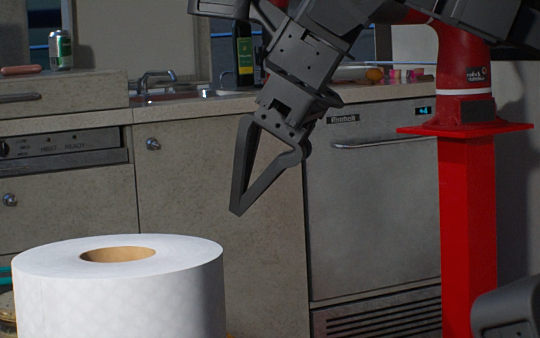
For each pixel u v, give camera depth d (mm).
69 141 2483
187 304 533
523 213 3044
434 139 2980
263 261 2759
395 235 2948
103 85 2498
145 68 3259
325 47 721
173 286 526
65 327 520
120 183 2554
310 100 666
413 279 2993
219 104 2638
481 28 693
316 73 724
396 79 3168
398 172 2932
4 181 2418
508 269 3139
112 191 2546
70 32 3046
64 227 2497
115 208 2554
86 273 527
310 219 2814
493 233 2405
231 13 724
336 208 2848
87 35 3157
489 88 2341
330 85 3028
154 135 2584
